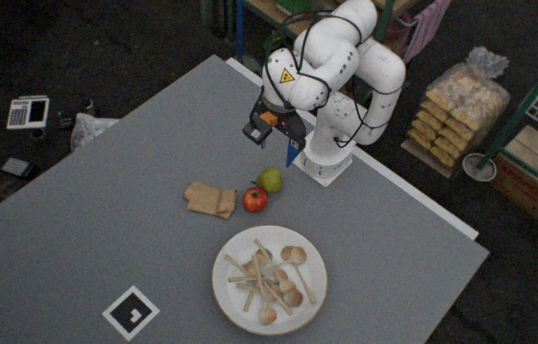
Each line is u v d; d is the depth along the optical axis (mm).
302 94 865
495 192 2285
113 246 1284
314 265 1254
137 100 2457
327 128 1271
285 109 939
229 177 1415
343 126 1214
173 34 2719
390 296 1253
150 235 1306
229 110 1545
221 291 1204
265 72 890
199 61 2622
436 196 2256
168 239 1302
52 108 2401
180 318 1195
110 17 2762
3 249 1263
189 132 1492
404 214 1382
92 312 1191
